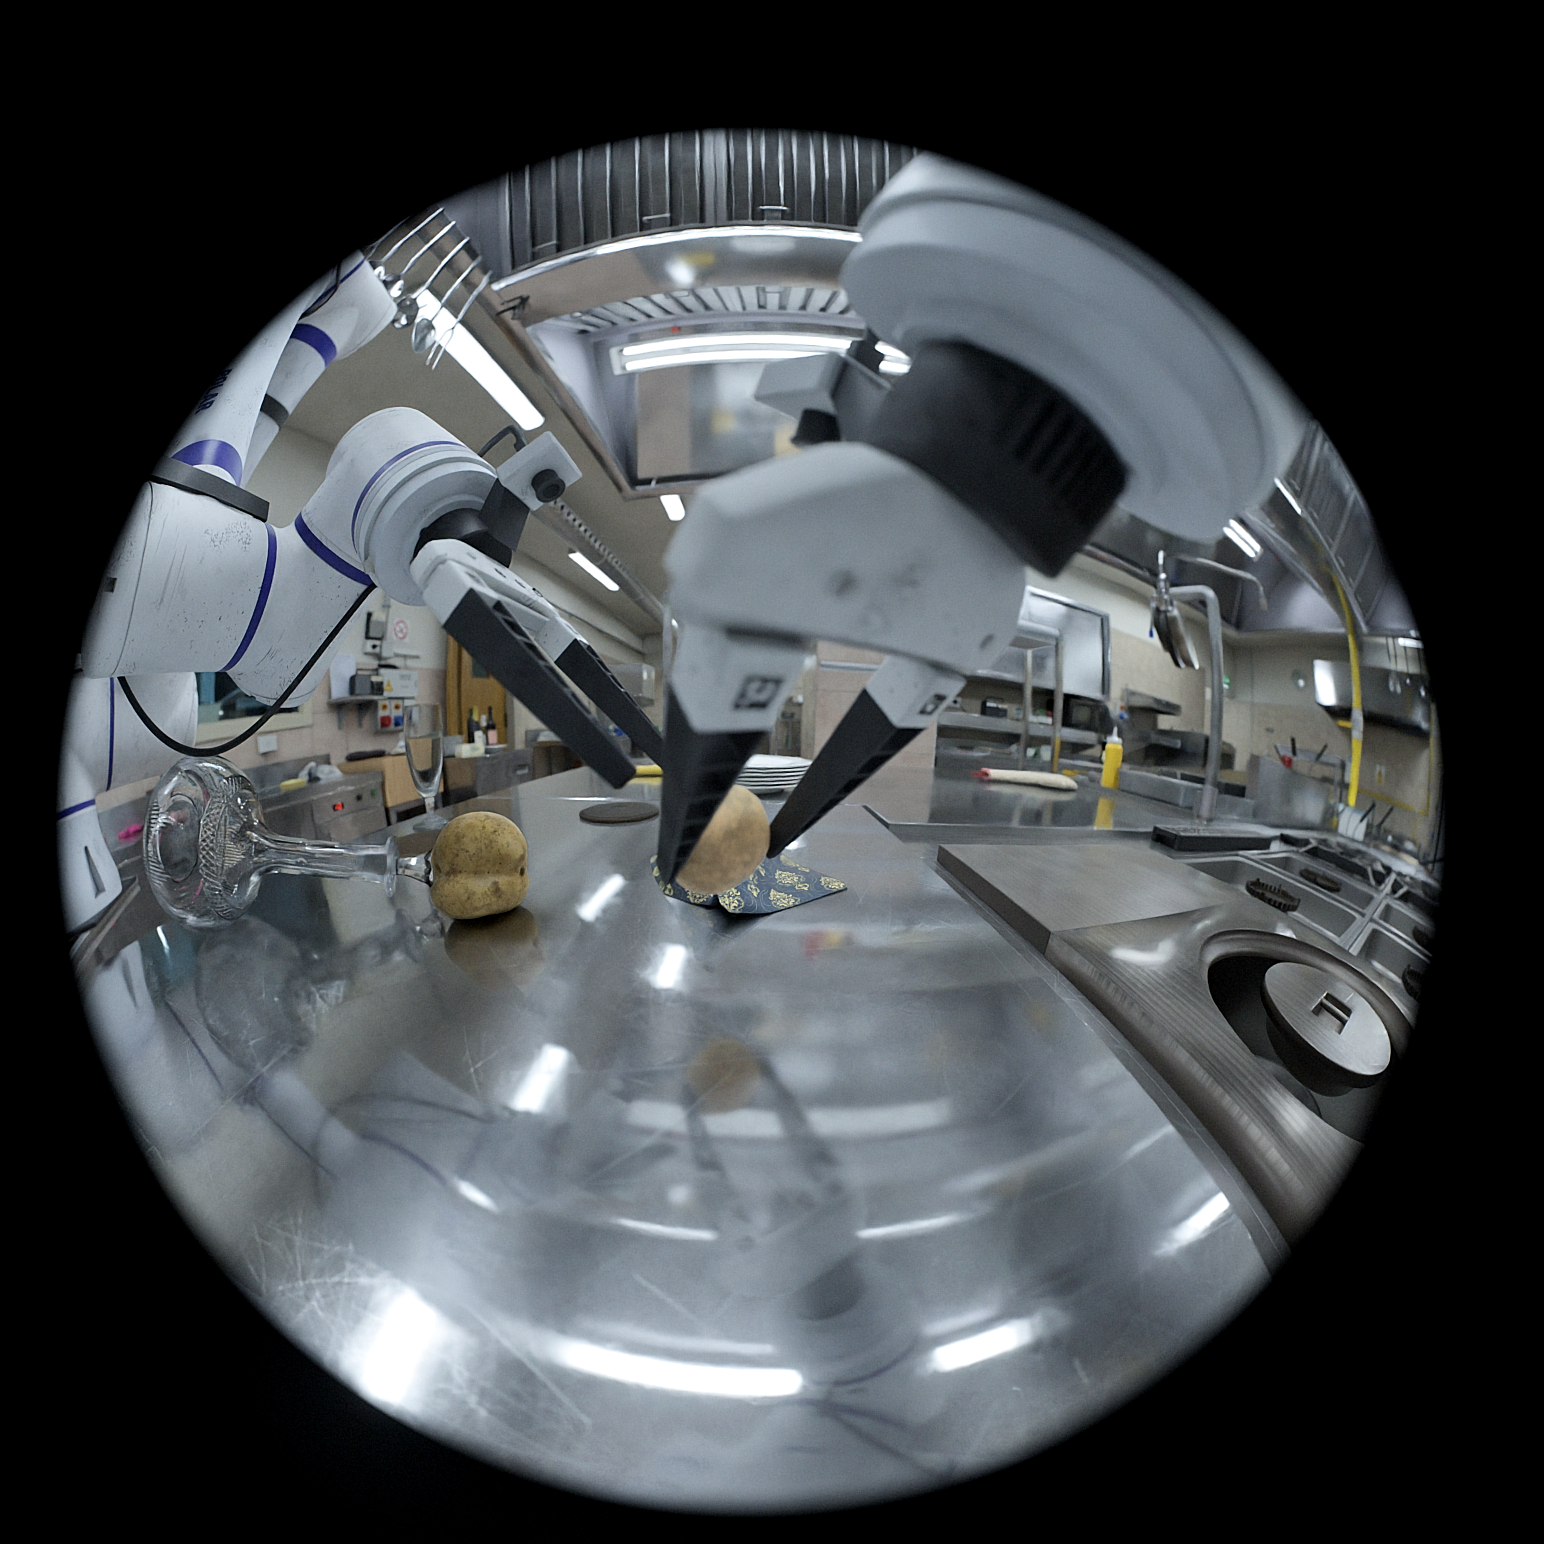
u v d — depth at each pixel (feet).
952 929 0.824
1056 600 8.169
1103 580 8.941
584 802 2.155
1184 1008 0.390
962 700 10.329
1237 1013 0.627
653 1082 0.434
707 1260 0.216
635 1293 0.174
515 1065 0.422
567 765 16.097
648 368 2.859
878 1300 0.166
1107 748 3.423
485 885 0.761
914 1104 0.392
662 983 0.644
